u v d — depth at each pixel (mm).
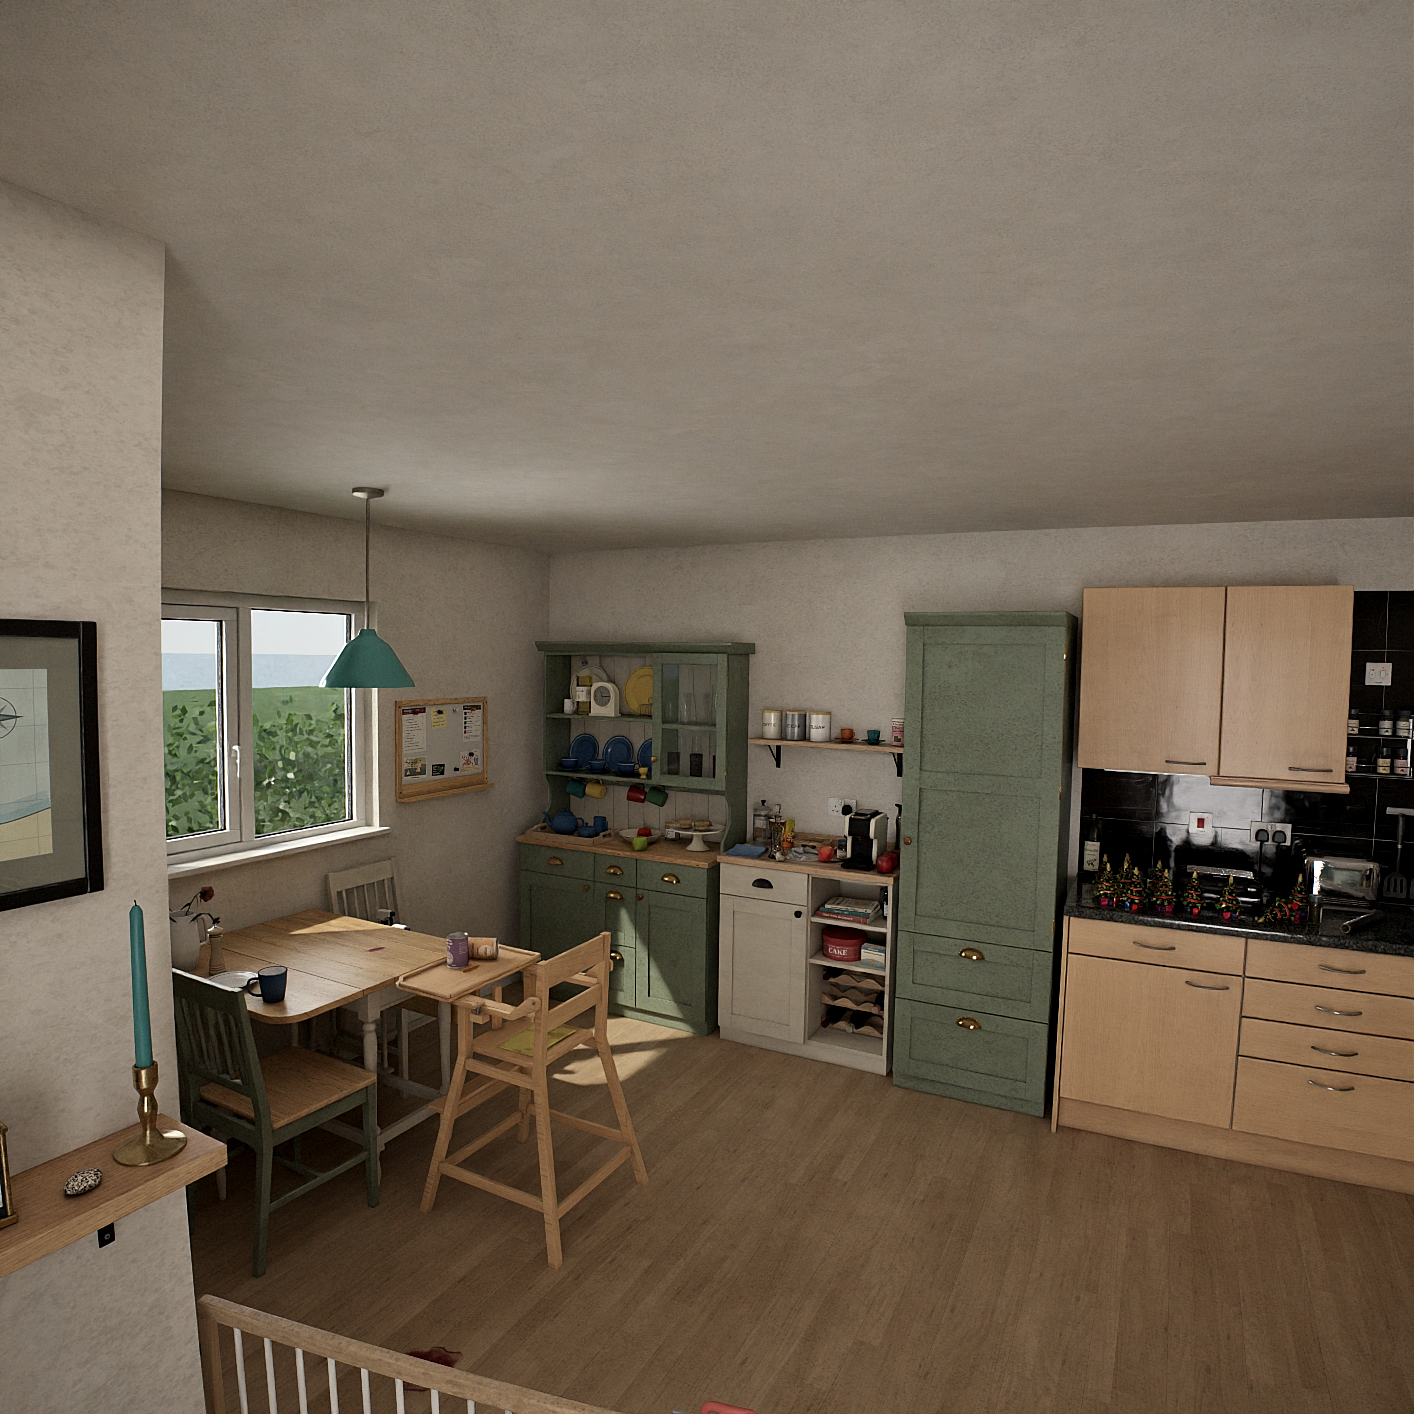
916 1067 3651
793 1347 2250
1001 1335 2285
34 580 1068
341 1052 3738
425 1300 2392
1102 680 3436
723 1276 2529
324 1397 2033
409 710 4129
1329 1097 2897
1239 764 3224
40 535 1071
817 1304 2414
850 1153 3201
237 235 1174
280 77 836
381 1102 3503
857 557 4209
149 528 1197
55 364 1074
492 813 4690
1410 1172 2841
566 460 2617
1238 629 3207
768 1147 3240
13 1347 1046
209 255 1234
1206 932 3047
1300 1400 2014
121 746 1176
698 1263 2586
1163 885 3192
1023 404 1955
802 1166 3115
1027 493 3004
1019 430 2179
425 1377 1245
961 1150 3218
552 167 1016
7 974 1051
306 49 796
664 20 765
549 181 1048
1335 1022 2884
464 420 2167
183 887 3172
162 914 1234
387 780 4037
